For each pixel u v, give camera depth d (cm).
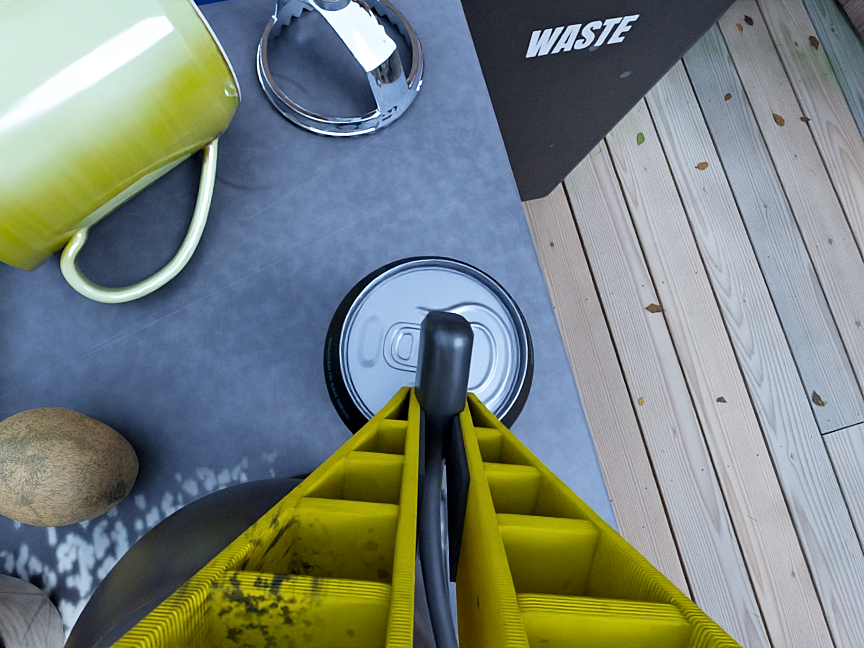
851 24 140.3
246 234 22.9
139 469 20.8
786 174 129.5
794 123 132.6
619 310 119.0
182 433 21.2
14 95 15.0
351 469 7.2
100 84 16.1
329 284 22.8
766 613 109.0
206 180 21.4
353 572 6.0
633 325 118.6
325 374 13.2
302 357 22.1
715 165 128.2
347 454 7.2
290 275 22.8
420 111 24.8
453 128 24.7
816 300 123.6
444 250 23.6
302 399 21.8
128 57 16.3
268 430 21.5
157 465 20.8
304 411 21.7
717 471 113.9
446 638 11.2
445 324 9.2
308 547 5.9
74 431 17.6
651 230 123.4
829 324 122.8
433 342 9.1
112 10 15.8
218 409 21.5
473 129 24.8
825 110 134.1
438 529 10.7
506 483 7.3
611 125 85.5
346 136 24.2
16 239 16.7
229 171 23.4
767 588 110.0
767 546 111.7
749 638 107.8
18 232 16.6
